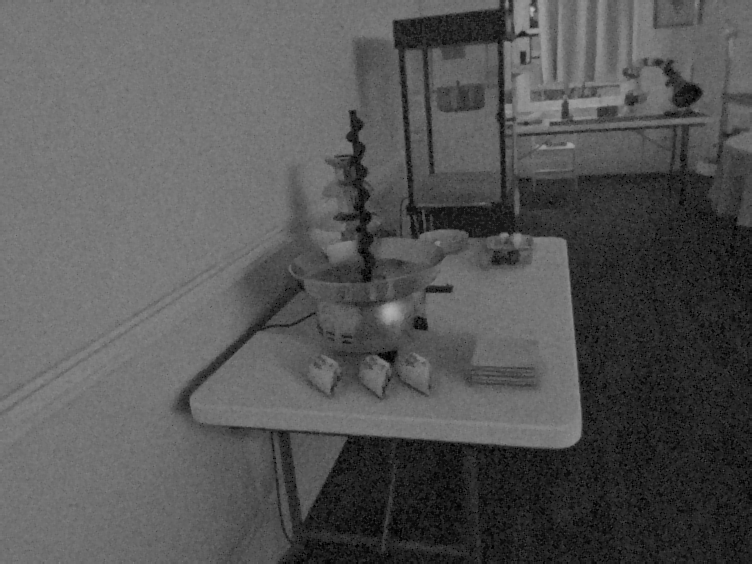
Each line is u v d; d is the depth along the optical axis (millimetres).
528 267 1867
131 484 1197
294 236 1930
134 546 1206
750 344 2876
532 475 2113
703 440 2215
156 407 1273
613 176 6974
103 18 1120
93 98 1096
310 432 1221
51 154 1004
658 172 6967
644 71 6707
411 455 2282
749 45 6388
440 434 1114
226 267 1513
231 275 1531
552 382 1198
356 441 2400
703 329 3069
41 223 984
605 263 4149
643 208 5473
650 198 5810
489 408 1128
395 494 2081
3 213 916
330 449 2248
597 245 4549
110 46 1138
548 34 6422
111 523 1143
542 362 1280
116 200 1154
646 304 3429
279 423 1198
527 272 1824
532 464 2170
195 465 1414
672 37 6539
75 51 1054
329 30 2268
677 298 3471
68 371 1015
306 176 2056
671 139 6854
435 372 1279
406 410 1147
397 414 1136
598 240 4667
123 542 1175
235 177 1592
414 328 1335
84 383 1059
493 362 1189
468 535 1207
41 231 984
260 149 1729
